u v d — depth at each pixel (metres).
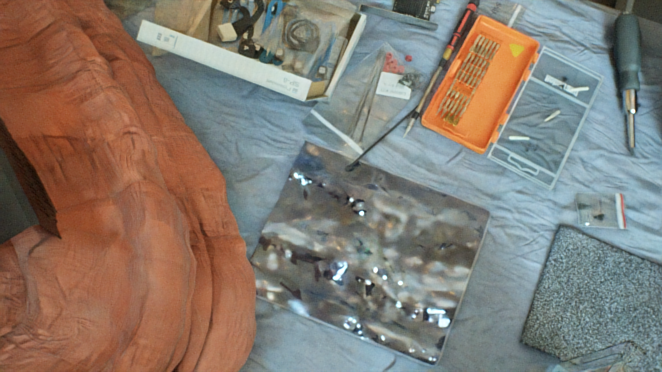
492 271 0.947
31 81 0.904
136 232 0.785
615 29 1.039
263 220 0.970
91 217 0.839
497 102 1.025
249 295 0.861
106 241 0.812
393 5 1.082
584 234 0.952
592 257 0.949
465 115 1.018
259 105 1.026
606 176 0.991
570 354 0.903
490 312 0.929
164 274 0.761
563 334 0.915
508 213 0.973
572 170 0.994
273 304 0.933
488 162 0.998
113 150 0.830
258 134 1.012
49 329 0.761
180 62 1.050
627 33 1.021
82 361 0.781
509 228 0.966
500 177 0.990
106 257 0.803
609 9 1.090
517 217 0.971
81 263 0.787
